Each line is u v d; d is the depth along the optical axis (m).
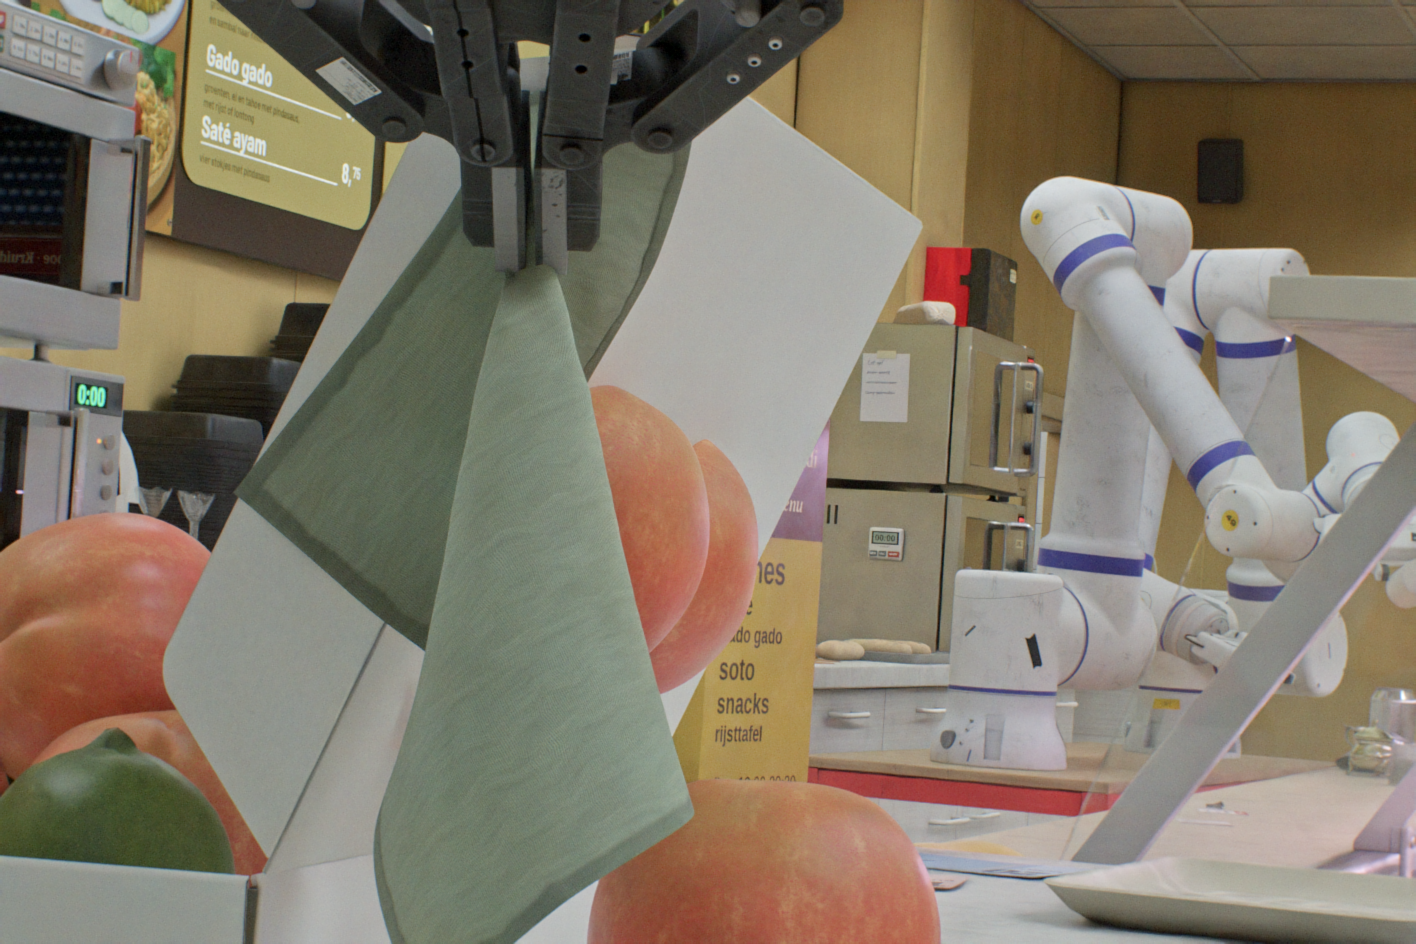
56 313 3.184
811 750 5.502
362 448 0.712
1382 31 9.140
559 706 0.651
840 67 7.190
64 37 3.168
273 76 4.838
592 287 0.704
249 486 0.717
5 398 3.087
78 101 3.204
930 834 6.230
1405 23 8.978
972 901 1.286
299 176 4.932
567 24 0.615
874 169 7.147
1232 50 9.599
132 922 0.716
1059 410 9.579
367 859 0.781
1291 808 3.476
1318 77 9.974
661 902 0.723
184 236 4.620
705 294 0.822
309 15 0.624
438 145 0.713
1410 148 9.908
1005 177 8.956
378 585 0.709
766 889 0.716
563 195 0.665
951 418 6.450
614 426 0.755
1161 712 5.366
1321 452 9.950
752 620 1.517
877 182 7.143
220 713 0.719
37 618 0.869
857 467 6.502
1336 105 9.997
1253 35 9.330
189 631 0.722
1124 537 4.718
